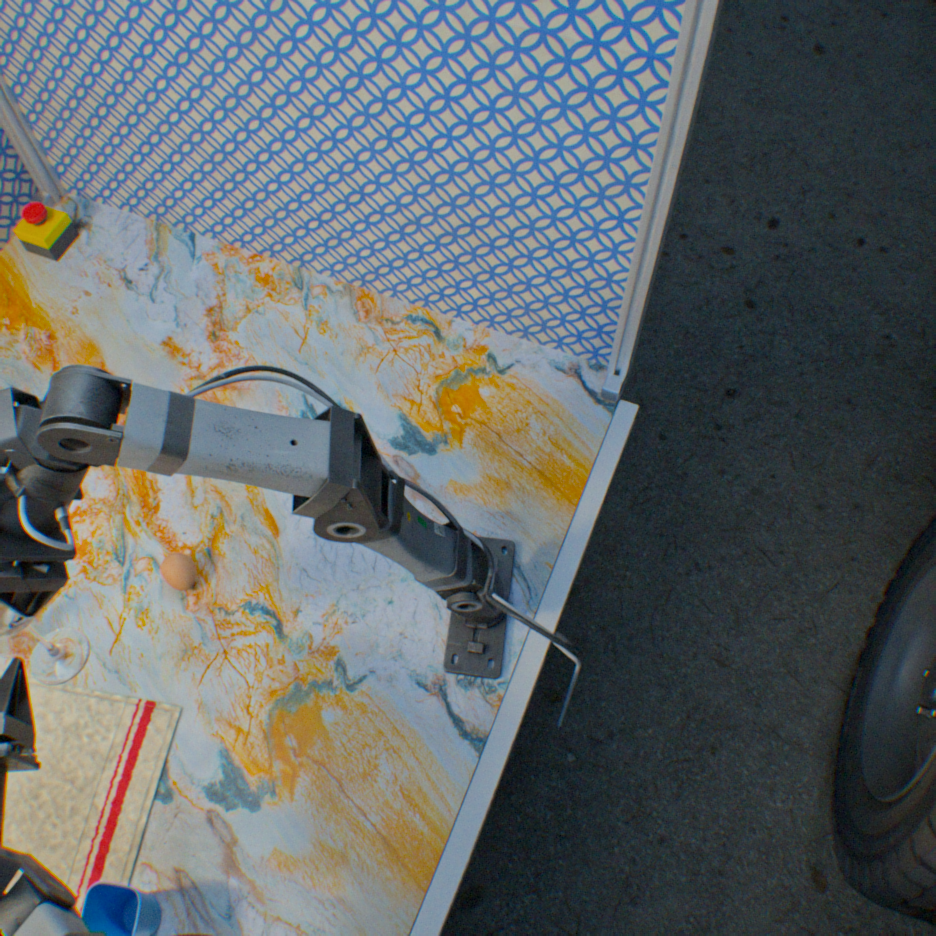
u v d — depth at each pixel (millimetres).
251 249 1461
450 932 1751
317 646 1122
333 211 1279
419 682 1093
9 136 1418
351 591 1157
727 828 1822
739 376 2380
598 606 2075
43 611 1164
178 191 1406
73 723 1084
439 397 1305
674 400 2352
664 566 2118
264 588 1166
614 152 977
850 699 1867
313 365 1345
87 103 1306
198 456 706
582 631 2047
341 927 962
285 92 1113
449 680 1093
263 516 1219
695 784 1870
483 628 1104
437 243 1240
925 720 1588
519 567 1163
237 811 1028
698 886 1769
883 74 2968
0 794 758
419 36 954
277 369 879
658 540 2152
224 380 813
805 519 2162
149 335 1388
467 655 1097
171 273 1451
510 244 1177
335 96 1083
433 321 1377
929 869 1249
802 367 2385
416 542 909
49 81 1297
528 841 1830
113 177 1451
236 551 1194
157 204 1465
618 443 1254
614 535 2164
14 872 704
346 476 735
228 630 1139
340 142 1149
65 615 1160
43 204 1514
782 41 3071
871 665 1822
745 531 2154
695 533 2157
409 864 991
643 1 813
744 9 3170
